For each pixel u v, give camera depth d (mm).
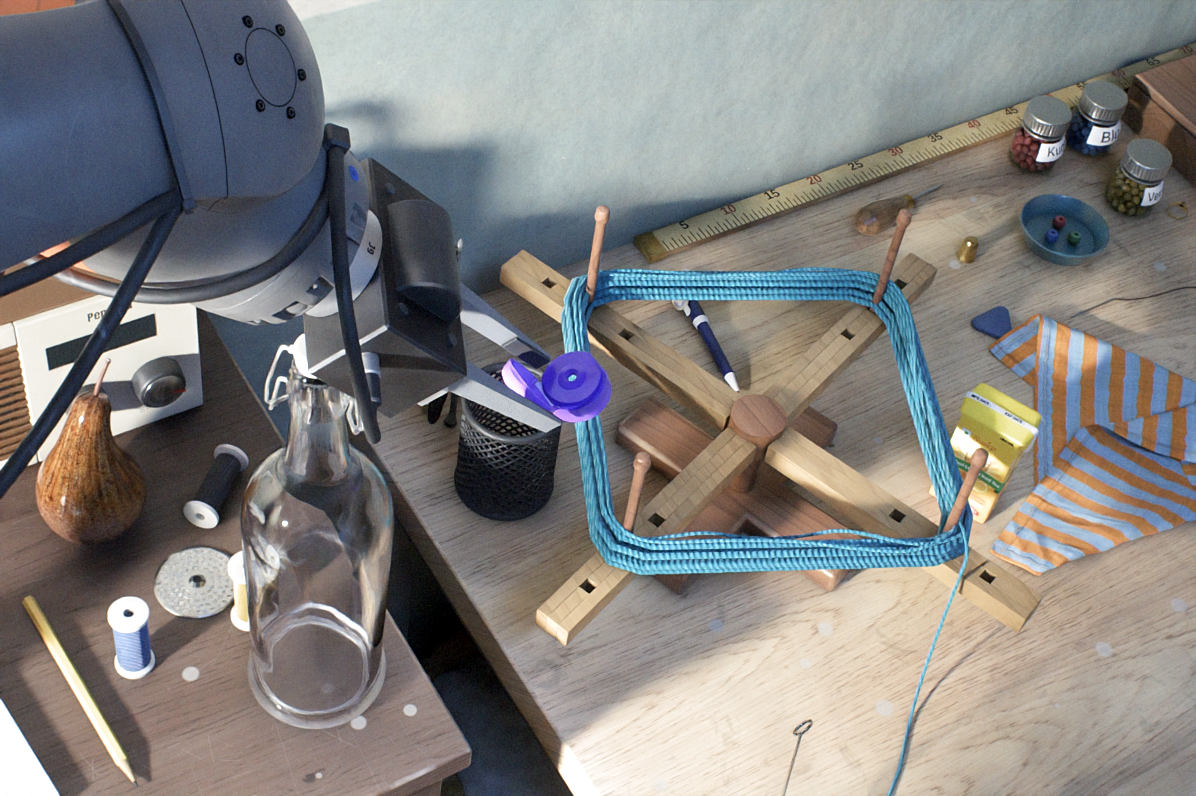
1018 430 1415
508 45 1389
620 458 1485
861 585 1429
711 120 1592
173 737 1136
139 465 1272
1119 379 1603
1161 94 1804
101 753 1123
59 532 1199
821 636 1393
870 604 1418
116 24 669
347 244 825
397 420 1483
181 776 1119
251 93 707
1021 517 1493
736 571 1299
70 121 647
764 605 1405
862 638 1396
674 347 1574
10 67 639
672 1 1455
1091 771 1342
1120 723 1373
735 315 1608
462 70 1381
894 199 1704
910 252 1547
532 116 1461
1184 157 1799
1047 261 1704
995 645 1407
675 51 1500
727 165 1652
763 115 1629
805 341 1598
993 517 1491
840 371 1463
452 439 1477
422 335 864
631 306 1600
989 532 1480
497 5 1353
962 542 1318
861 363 1588
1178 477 1539
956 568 1329
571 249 1612
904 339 1450
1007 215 1740
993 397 1436
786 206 1697
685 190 1644
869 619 1409
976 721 1359
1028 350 1620
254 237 779
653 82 1513
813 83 1636
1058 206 1744
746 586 1415
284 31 732
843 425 1538
